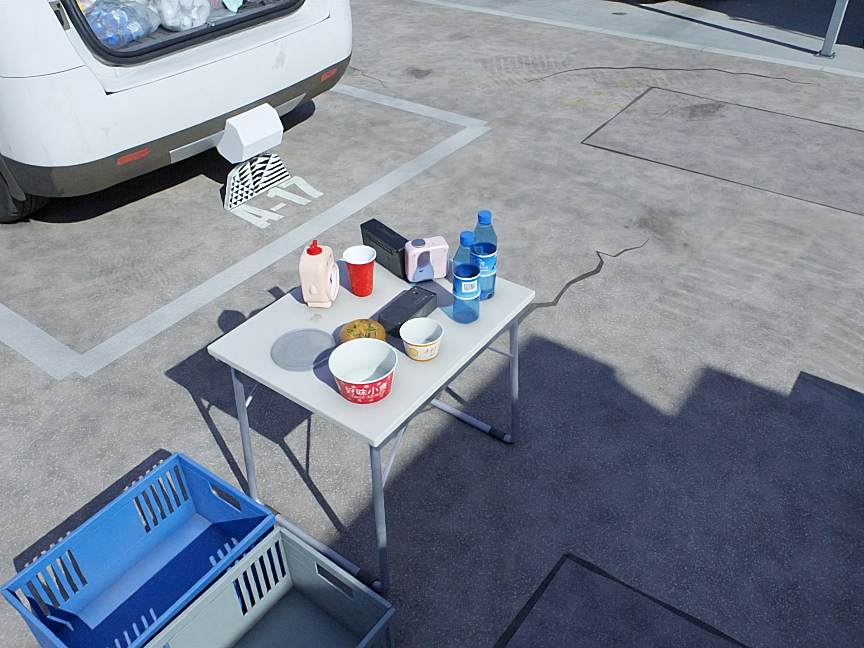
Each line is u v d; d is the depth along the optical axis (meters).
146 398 2.349
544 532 1.911
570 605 1.744
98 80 2.652
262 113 3.233
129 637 1.692
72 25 2.629
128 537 1.792
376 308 1.767
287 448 2.164
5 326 2.669
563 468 2.081
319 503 2.001
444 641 1.680
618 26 5.454
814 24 5.389
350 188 3.475
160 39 2.968
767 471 2.056
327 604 1.694
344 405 1.503
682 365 2.420
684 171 3.541
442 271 1.843
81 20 2.625
